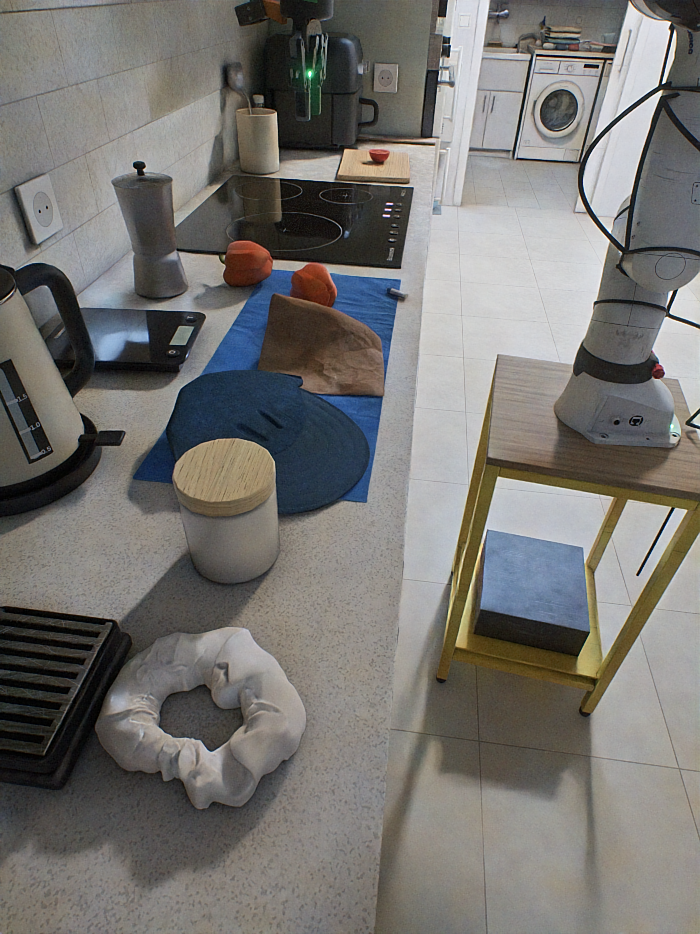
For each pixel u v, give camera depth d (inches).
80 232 40.64
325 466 26.89
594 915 43.67
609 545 72.63
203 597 21.68
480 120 222.51
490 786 50.43
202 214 54.82
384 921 42.98
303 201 58.98
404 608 64.37
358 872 15.19
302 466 26.63
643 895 44.73
